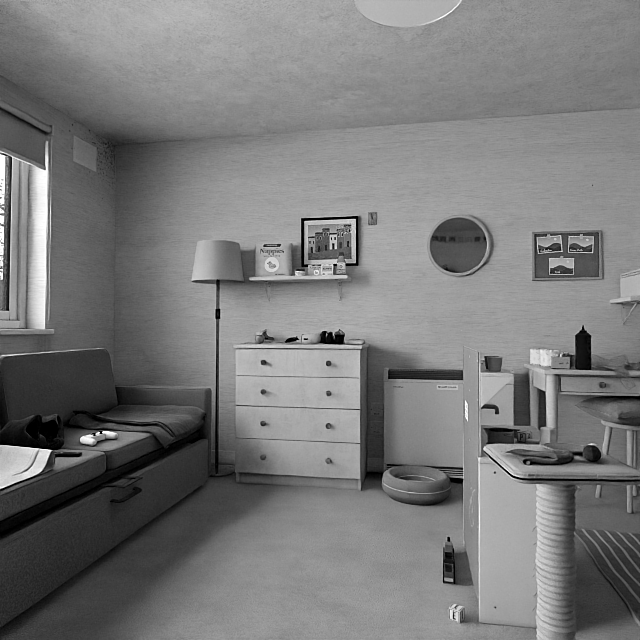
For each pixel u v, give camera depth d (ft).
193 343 11.955
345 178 11.363
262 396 10.169
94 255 11.617
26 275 10.151
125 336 12.290
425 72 8.892
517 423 10.562
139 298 12.243
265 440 10.136
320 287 11.413
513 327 10.621
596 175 10.383
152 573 6.463
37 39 7.873
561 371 8.758
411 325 11.017
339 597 5.899
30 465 5.996
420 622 5.394
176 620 5.418
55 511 6.106
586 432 10.308
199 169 12.027
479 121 10.845
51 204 10.249
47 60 8.496
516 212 10.661
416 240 11.038
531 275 10.577
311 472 9.947
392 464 10.543
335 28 7.592
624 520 8.280
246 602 5.785
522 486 5.333
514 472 3.823
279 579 6.323
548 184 10.554
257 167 11.757
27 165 10.175
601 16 7.259
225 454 11.713
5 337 9.098
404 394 10.478
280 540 7.495
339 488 9.942
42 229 10.128
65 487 6.202
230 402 11.750
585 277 10.338
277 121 11.020
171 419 8.946
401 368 10.807
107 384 9.951
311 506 8.942
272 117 10.811
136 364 12.218
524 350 10.569
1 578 4.991
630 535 7.590
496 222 10.733
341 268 11.005
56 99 9.952
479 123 10.844
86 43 7.990
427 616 5.508
